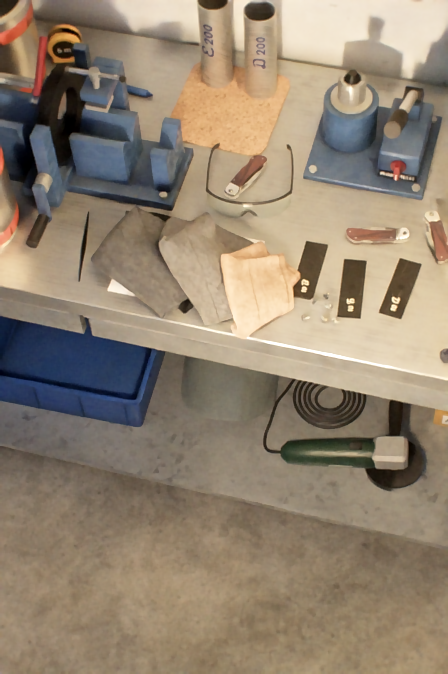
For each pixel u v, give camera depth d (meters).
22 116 2.271
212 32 2.296
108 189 2.264
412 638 2.721
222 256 2.110
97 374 2.937
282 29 2.406
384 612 2.756
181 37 2.497
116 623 2.768
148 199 2.247
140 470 2.797
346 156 2.294
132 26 2.510
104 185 2.270
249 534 2.873
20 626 2.774
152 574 2.829
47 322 2.319
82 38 2.513
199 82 2.426
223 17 2.273
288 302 2.114
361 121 2.234
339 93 2.226
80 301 2.153
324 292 2.142
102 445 2.836
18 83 2.268
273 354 2.118
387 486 2.719
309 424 2.844
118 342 2.984
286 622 2.753
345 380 2.200
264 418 2.858
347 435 2.824
